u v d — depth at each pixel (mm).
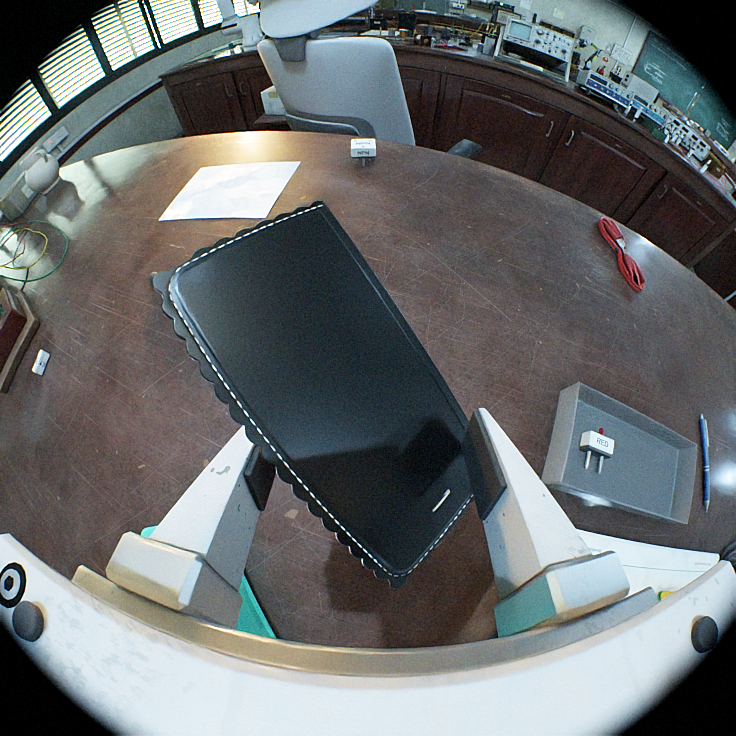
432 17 2071
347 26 1195
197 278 71
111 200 410
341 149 410
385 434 90
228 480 63
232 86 1168
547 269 319
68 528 203
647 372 269
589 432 230
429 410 100
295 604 198
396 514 87
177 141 477
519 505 60
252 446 74
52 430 245
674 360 275
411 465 93
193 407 261
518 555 55
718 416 241
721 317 307
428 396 100
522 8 2182
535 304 300
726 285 1141
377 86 435
